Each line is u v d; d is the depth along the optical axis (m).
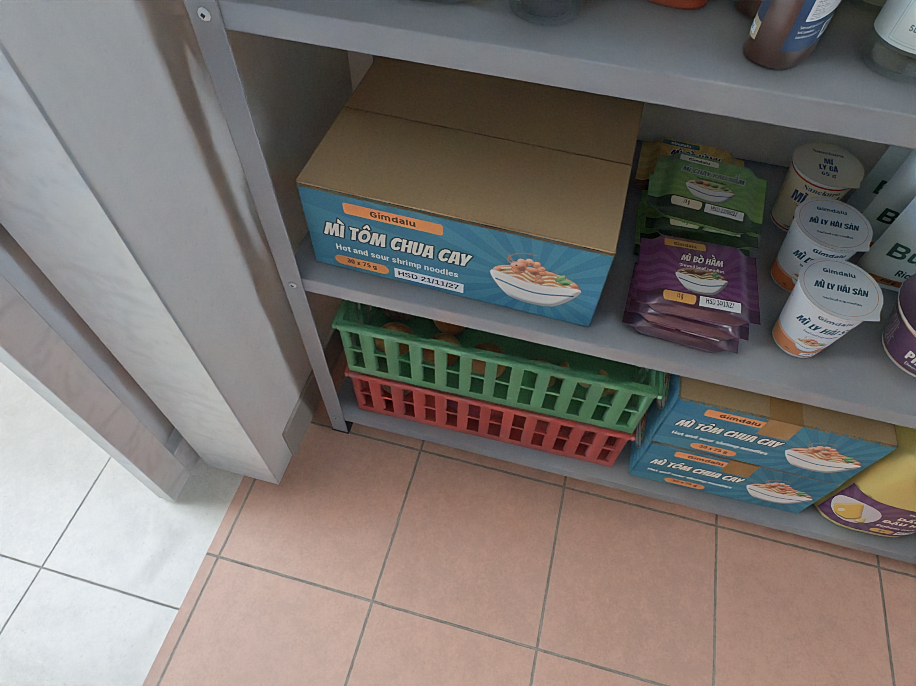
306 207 0.764
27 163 0.540
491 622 1.054
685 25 0.514
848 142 0.942
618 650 1.034
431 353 1.035
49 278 0.713
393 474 1.201
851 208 0.786
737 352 0.767
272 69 0.810
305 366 1.180
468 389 1.021
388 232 0.758
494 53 0.496
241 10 0.523
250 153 0.657
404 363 1.071
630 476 1.127
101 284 0.692
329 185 0.725
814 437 0.876
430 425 1.175
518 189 0.729
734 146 0.997
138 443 0.991
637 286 0.751
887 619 1.072
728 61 0.485
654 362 0.784
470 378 0.995
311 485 1.184
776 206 0.904
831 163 0.835
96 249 0.631
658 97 0.490
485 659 1.021
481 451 1.159
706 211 0.774
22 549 1.103
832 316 0.687
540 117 0.809
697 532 1.151
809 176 0.819
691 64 0.481
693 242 0.781
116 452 0.952
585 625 1.055
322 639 1.032
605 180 0.742
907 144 0.470
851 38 0.509
